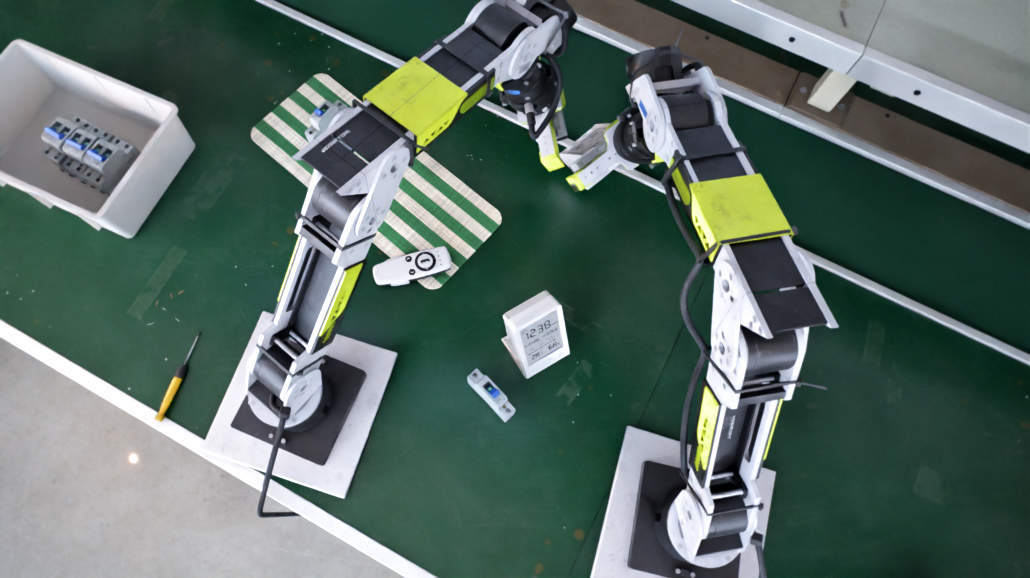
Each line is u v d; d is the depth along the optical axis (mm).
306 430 877
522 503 878
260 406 820
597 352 948
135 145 1039
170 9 1131
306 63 1100
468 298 971
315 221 654
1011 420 927
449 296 971
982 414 929
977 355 957
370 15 1135
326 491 868
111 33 1112
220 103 1071
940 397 936
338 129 589
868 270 997
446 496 879
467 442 903
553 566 854
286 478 873
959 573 860
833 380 941
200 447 893
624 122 774
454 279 980
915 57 712
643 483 864
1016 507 889
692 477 724
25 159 1027
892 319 972
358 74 1095
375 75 1095
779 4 732
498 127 1067
